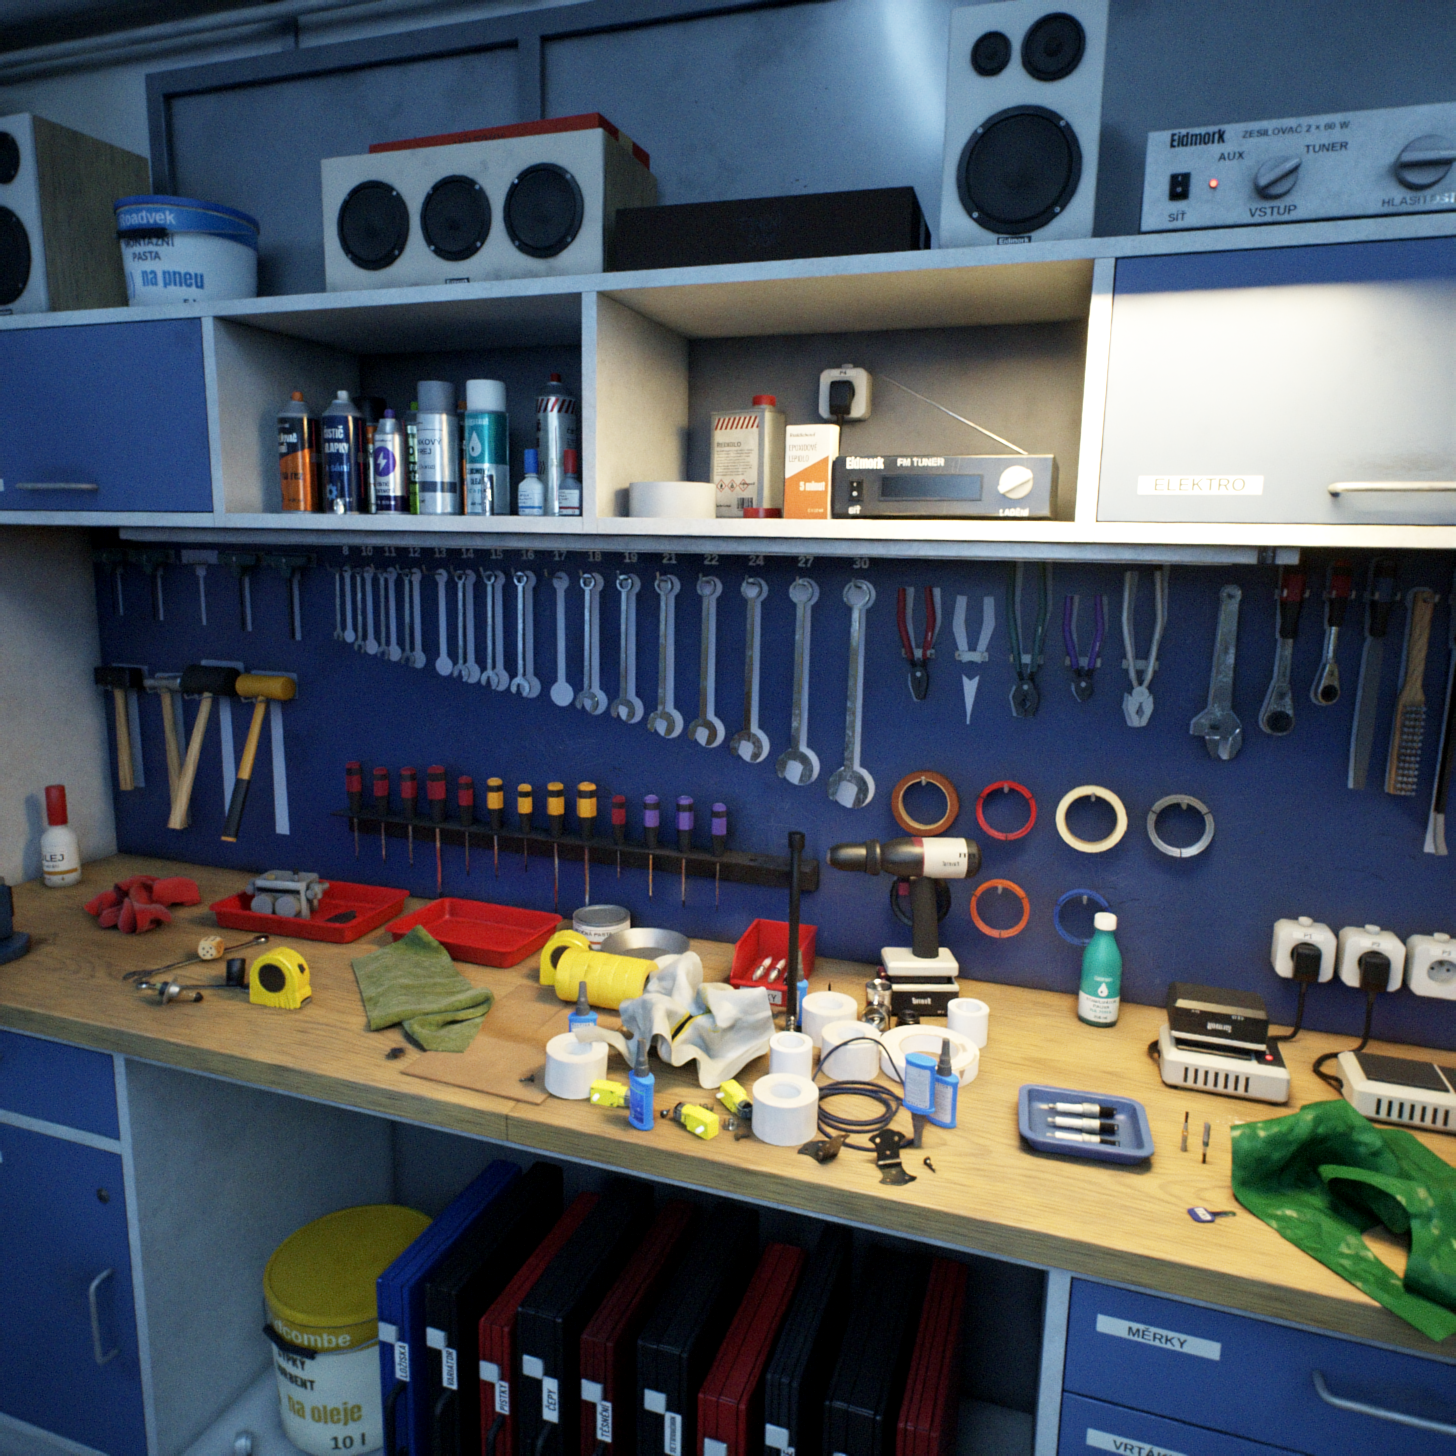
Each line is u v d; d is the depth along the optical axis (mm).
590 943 1654
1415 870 1455
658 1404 1359
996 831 1617
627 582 1777
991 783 1628
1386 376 1107
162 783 2195
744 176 1629
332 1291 1684
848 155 1574
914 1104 1202
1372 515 1131
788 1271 1561
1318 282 1114
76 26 2010
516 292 1417
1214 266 1144
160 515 1678
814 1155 1192
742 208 1340
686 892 1832
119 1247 1592
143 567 2082
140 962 1694
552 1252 1592
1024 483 1278
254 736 2006
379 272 1529
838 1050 1356
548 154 1422
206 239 1716
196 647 2108
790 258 1332
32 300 1734
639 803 1835
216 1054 1414
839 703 1688
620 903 1878
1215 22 1396
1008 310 1448
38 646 2066
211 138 1935
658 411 1603
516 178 1437
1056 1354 1123
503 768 1915
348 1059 1393
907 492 1335
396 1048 1406
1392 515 1125
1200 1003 1345
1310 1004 1526
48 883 2036
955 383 1575
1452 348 1085
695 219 1359
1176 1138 1243
